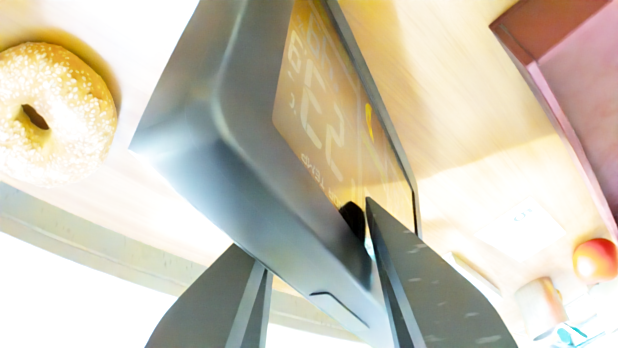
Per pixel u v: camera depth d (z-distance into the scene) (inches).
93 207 9.96
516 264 17.16
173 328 3.52
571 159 11.96
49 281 11.27
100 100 6.90
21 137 7.01
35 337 14.44
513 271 17.70
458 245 14.63
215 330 3.51
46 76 6.06
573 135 8.45
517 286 19.35
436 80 8.82
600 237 17.33
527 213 13.87
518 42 7.16
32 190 9.08
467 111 9.67
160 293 12.70
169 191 10.02
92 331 14.36
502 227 14.23
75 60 6.50
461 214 13.07
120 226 10.72
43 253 10.16
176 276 13.71
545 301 18.31
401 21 7.60
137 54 7.12
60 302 12.35
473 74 8.84
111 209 10.14
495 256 16.02
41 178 7.49
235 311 3.74
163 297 12.87
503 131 10.42
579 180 13.01
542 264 17.93
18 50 5.89
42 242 10.24
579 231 16.17
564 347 54.06
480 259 15.92
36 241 10.09
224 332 3.49
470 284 3.77
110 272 11.63
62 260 10.54
